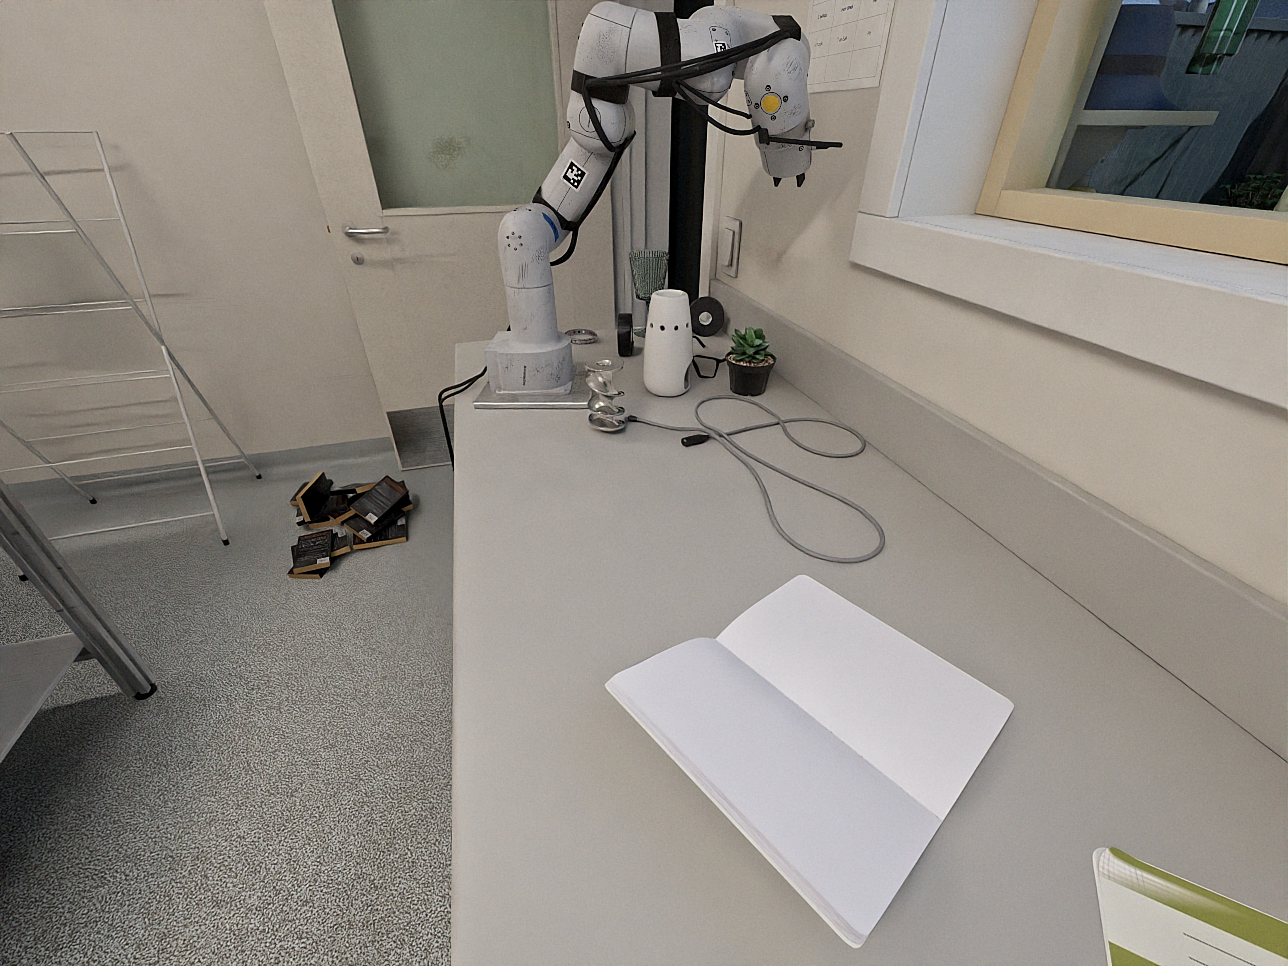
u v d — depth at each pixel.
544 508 0.679
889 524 0.652
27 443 1.958
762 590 0.558
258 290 2.071
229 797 1.255
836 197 0.832
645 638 0.506
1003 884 0.341
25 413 2.068
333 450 2.471
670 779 0.396
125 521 2.135
